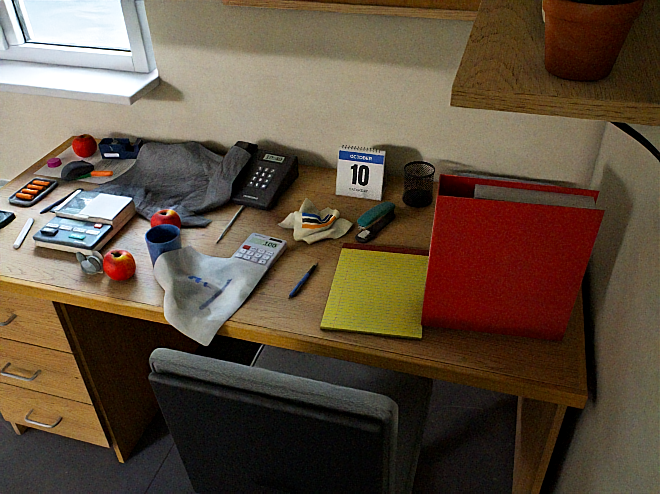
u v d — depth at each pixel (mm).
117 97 1695
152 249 1383
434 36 1513
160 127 1917
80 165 1772
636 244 1027
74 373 1613
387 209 1549
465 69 630
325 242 1521
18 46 1895
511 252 1124
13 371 1698
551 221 1071
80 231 1512
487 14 782
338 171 1675
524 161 1638
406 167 1751
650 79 599
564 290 1156
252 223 1595
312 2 1527
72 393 1676
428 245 1502
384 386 1505
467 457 1862
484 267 1153
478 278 1171
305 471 1061
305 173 1799
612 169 1339
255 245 1487
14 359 1659
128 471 1847
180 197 1694
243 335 1294
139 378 1880
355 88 1654
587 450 1150
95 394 1682
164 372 1024
